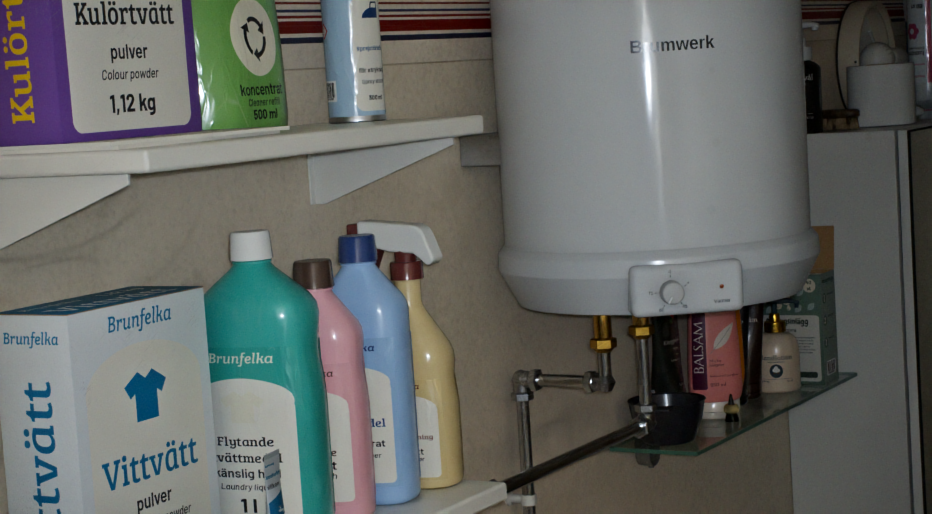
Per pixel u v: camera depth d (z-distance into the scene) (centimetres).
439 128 172.1
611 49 195.1
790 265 201.5
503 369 221.6
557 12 197.3
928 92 314.9
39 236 156.0
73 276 159.4
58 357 145.8
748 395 270.6
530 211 203.7
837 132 289.7
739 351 257.5
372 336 173.6
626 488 249.4
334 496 165.4
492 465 219.3
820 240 283.8
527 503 220.1
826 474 296.5
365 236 174.8
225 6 165.0
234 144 146.3
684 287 195.5
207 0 163.6
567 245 200.1
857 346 291.3
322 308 168.4
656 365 251.5
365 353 174.0
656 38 194.2
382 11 199.8
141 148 138.8
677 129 195.2
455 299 212.3
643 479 253.8
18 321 147.5
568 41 197.0
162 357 154.7
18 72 145.0
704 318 256.0
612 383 212.9
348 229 183.6
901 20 346.9
